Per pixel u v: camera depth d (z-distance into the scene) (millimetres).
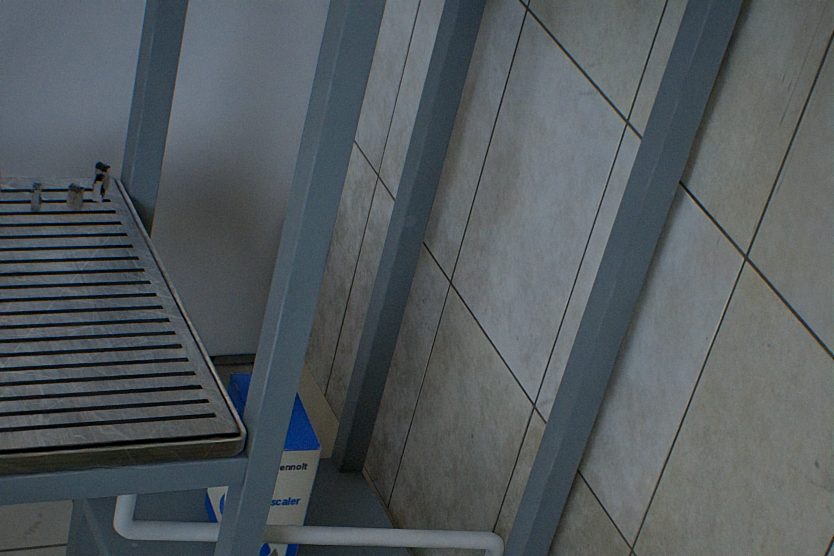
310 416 2244
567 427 1573
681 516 1527
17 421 1387
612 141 1577
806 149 1345
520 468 1767
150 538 1542
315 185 1306
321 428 2216
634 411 1579
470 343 1838
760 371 1415
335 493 1984
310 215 1322
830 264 1331
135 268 1579
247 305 2269
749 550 1445
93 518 1868
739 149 1417
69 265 1560
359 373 1945
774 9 1365
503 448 1793
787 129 1362
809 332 1359
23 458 1363
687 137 1414
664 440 1541
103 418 1413
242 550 1516
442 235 1874
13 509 2057
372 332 1908
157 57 1598
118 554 1833
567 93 1636
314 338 2193
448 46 1710
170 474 1430
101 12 1940
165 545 1859
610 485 1623
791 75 1353
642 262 1481
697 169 1468
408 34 1907
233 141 2108
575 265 1647
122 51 1979
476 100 1788
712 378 1472
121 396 1439
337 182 1312
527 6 1688
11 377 1426
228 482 1460
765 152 1388
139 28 1969
